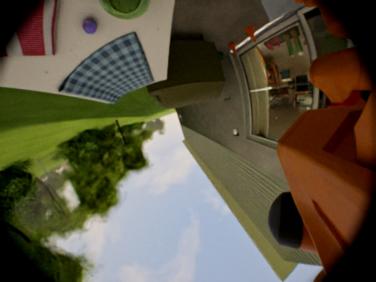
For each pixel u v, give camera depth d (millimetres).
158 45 173
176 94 722
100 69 143
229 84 1274
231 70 1013
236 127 1663
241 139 1612
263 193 1024
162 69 375
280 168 684
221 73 645
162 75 455
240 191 1969
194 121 4639
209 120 2900
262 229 832
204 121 3359
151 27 84
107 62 135
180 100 809
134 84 413
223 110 1900
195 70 598
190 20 240
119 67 198
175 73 576
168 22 79
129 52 149
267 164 968
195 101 929
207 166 5105
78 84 114
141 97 2440
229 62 928
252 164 1369
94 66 111
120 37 76
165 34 126
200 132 4361
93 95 230
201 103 2932
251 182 1448
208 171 4801
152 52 203
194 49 482
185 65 558
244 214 1660
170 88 638
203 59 550
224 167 2842
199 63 569
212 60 560
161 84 589
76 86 111
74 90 112
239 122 1506
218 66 601
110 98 379
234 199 2430
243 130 1463
